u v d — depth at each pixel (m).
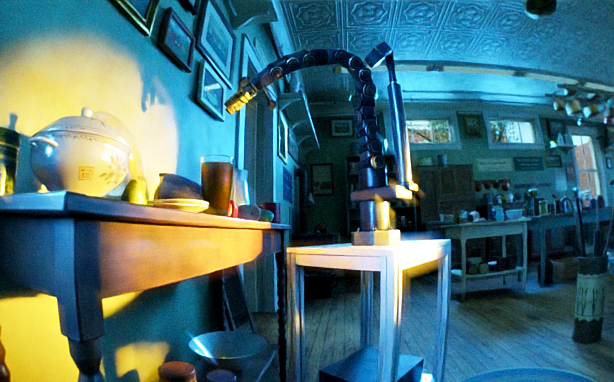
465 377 1.056
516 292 2.359
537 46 2.901
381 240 0.889
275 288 2.626
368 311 1.162
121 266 0.328
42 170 0.350
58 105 0.540
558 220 2.379
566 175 4.523
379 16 2.920
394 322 0.647
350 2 2.720
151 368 0.817
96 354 0.243
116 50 0.733
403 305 2.581
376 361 0.933
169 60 1.046
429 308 2.367
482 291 2.676
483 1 2.379
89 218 0.268
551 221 2.396
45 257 0.262
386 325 0.664
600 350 0.803
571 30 2.342
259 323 2.219
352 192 0.985
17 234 0.278
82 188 0.396
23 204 0.229
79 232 0.251
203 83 1.293
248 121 2.805
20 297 0.405
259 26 2.414
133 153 0.825
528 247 4.193
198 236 0.551
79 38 0.575
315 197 5.306
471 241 4.161
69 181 0.374
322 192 5.289
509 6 2.338
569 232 4.096
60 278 0.240
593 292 0.978
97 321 0.257
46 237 0.265
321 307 2.726
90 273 0.260
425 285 3.418
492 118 5.032
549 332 1.258
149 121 0.939
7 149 0.324
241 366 0.932
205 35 1.331
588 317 0.969
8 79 0.383
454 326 1.800
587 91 2.835
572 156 4.539
